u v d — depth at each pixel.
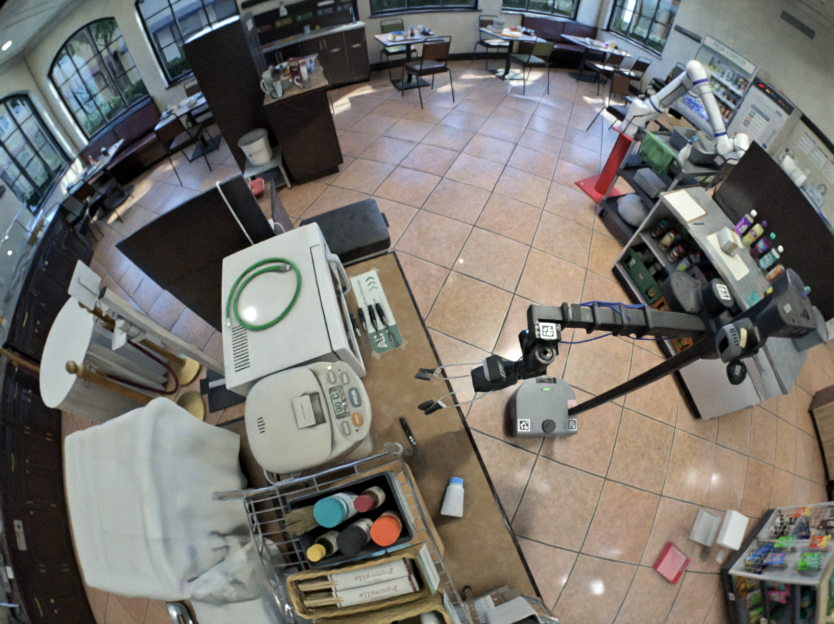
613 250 2.113
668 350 1.687
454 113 3.000
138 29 1.414
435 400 0.920
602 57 3.592
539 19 3.437
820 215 0.685
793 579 0.428
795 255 0.908
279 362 0.686
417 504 0.488
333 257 0.867
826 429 1.154
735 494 1.250
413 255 2.059
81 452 0.393
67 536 0.869
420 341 1.005
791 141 1.675
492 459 1.488
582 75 3.995
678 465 1.403
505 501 1.388
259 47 1.815
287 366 0.682
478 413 1.598
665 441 1.478
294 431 0.558
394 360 0.976
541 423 1.415
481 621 0.499
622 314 0.563
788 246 0.941
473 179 2.429
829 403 1.148
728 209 1.290
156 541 0.342
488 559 0.707
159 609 0.883
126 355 1.298
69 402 0.868
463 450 0.853
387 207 2.271
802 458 1.237
